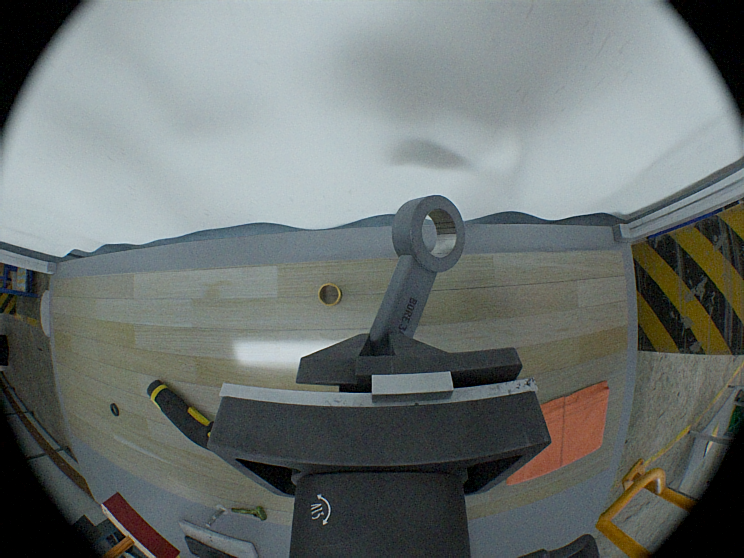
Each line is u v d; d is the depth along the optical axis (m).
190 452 0.350
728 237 0.270
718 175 0.143
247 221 0.400
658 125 0.124
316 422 0.069
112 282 0.397
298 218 0.357
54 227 0.261
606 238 0.399
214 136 0.166
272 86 0.135
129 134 0.147
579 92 0.128
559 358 0.369
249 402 0.073
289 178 0.246
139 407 0.361
